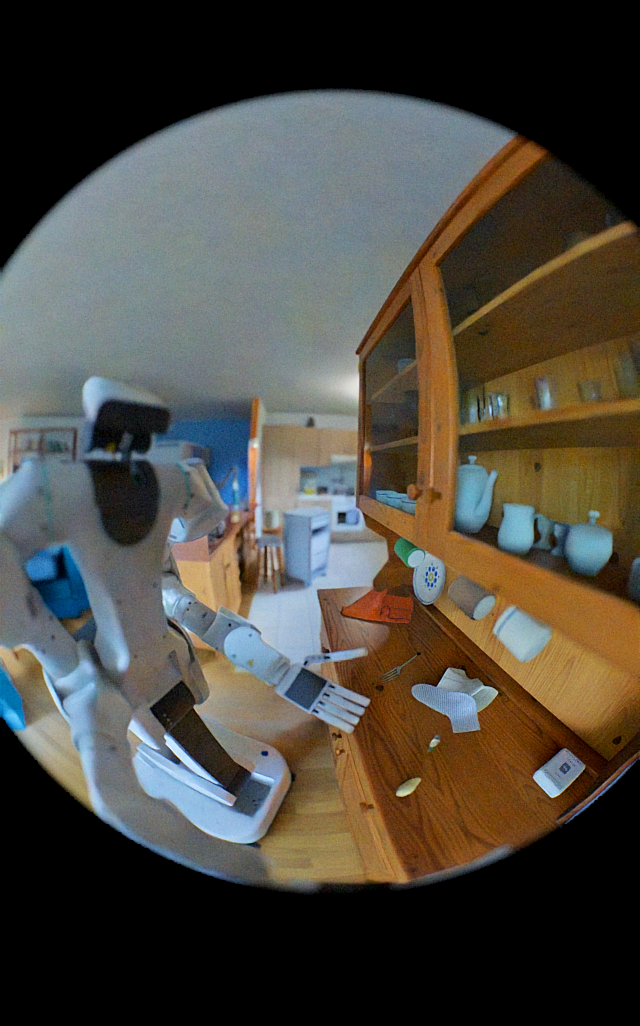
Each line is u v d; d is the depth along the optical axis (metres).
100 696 0.143
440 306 0.370
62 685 0.112
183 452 3.723
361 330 1.698
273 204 0.505
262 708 1.064
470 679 0.466
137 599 0.264
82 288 0.524
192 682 0.370
